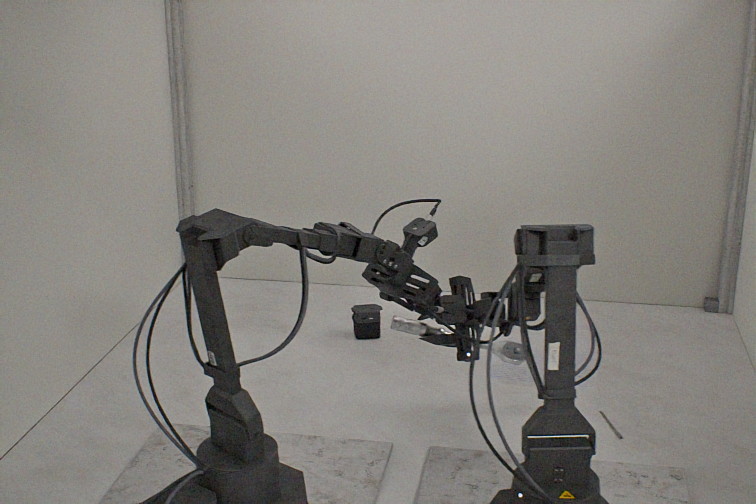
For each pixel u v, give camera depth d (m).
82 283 1.974
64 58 1.852
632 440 1.768
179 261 2.488
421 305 1.726
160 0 2.278
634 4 2.159
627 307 2.345
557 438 1.467
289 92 2.351
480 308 1.761
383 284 1.770
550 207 2.331
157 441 1.740
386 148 2.354
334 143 2.371
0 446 1.707
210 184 2.458
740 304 2.216
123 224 2.149
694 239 2.298
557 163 2.296
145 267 2.279
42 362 1.834
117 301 2.141
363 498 1.574
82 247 1.966
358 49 2.291
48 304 1.844
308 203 2.430
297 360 2.075
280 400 1.909
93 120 1.982
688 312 2.317
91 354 2.032
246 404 1.493
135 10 2.148
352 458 1.687
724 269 2.277
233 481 1.499
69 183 1.898
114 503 1.561
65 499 1.594
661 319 2.278
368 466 1.663
